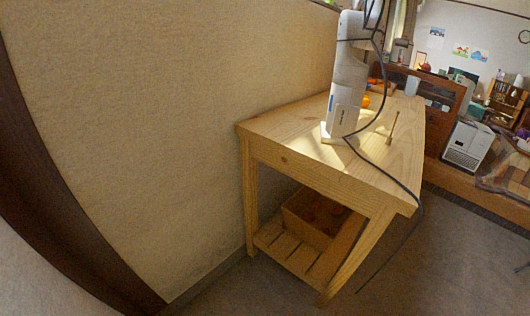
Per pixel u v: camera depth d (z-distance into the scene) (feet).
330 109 1.679
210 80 1.628
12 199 0.638
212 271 2.857
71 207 1.034
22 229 0.626
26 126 0.689
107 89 1.024
